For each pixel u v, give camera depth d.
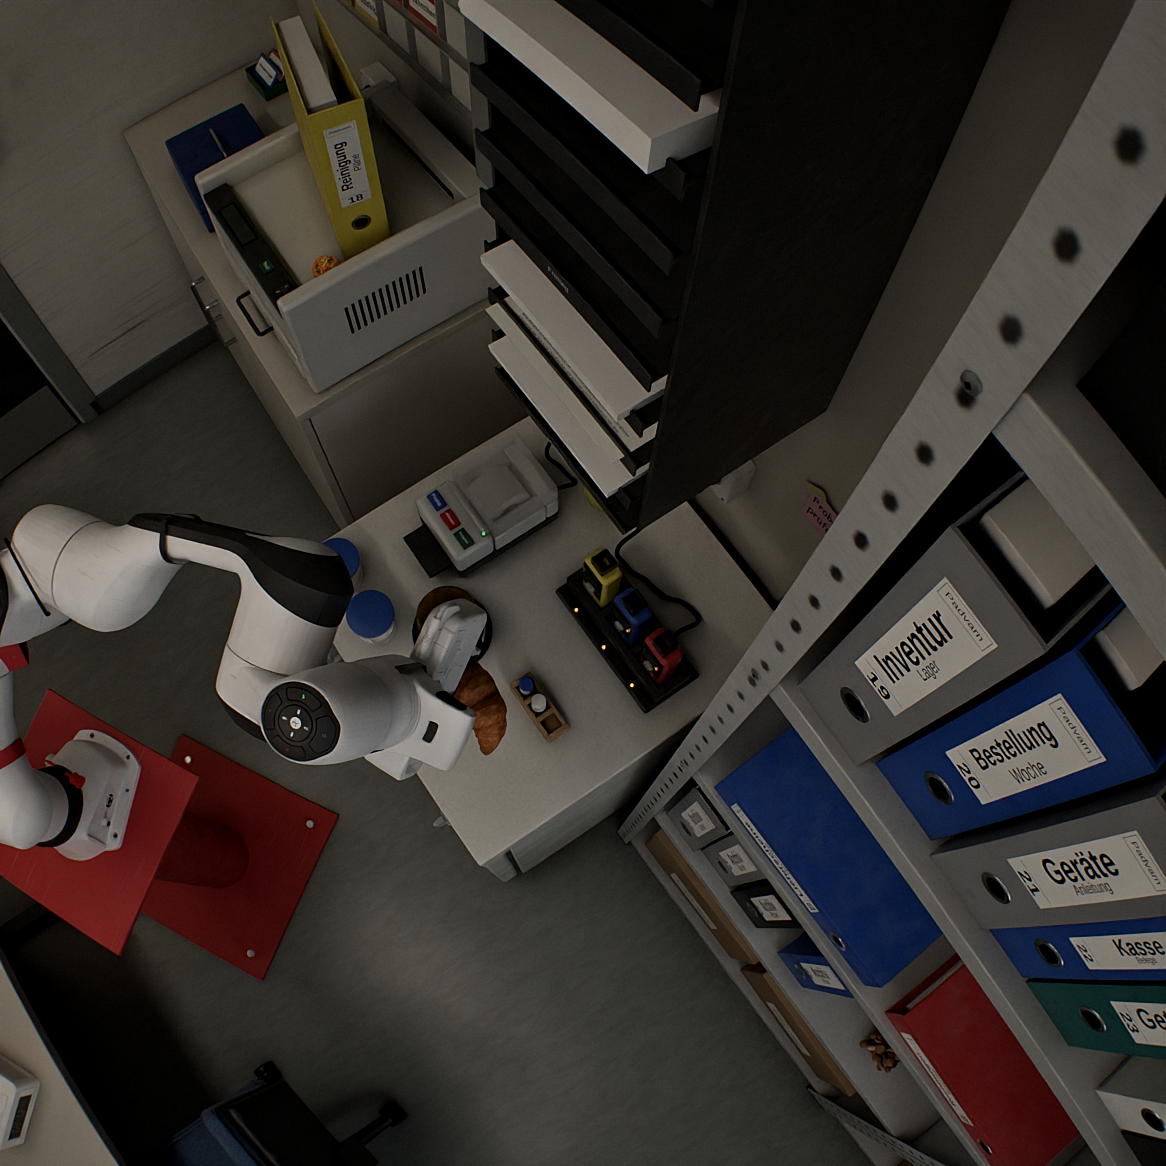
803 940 1.452
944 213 0.714
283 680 0.790
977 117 0.611
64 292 2.081
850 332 0.891
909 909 1.034
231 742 2.238
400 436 1.810
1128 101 0.202
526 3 0.536
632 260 0.679
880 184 0.647
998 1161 0.935
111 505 2.444
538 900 2.129
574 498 1.525
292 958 2.069
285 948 2.077
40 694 2.265
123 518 2.432
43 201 1.806
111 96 1.693
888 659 0.573
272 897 2.105
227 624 2.337
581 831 2.055
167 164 1.748
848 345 0.921
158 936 2.072
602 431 0.882
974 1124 0.950
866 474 0.454
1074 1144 0.976
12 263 1.887
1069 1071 0.629
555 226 0.704
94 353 2.331
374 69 1.591
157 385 2.571
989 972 0.661
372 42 1.569
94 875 1.398
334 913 2.109
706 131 0.512
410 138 1.436
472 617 0.981
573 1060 2.003
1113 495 0.311
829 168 0.584
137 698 2.268
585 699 1.419
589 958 2.085
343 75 1.189
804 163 0.560
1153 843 0.411
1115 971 0.515
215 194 1.435
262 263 1.376
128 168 1.900
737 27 0.409
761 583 1.537
